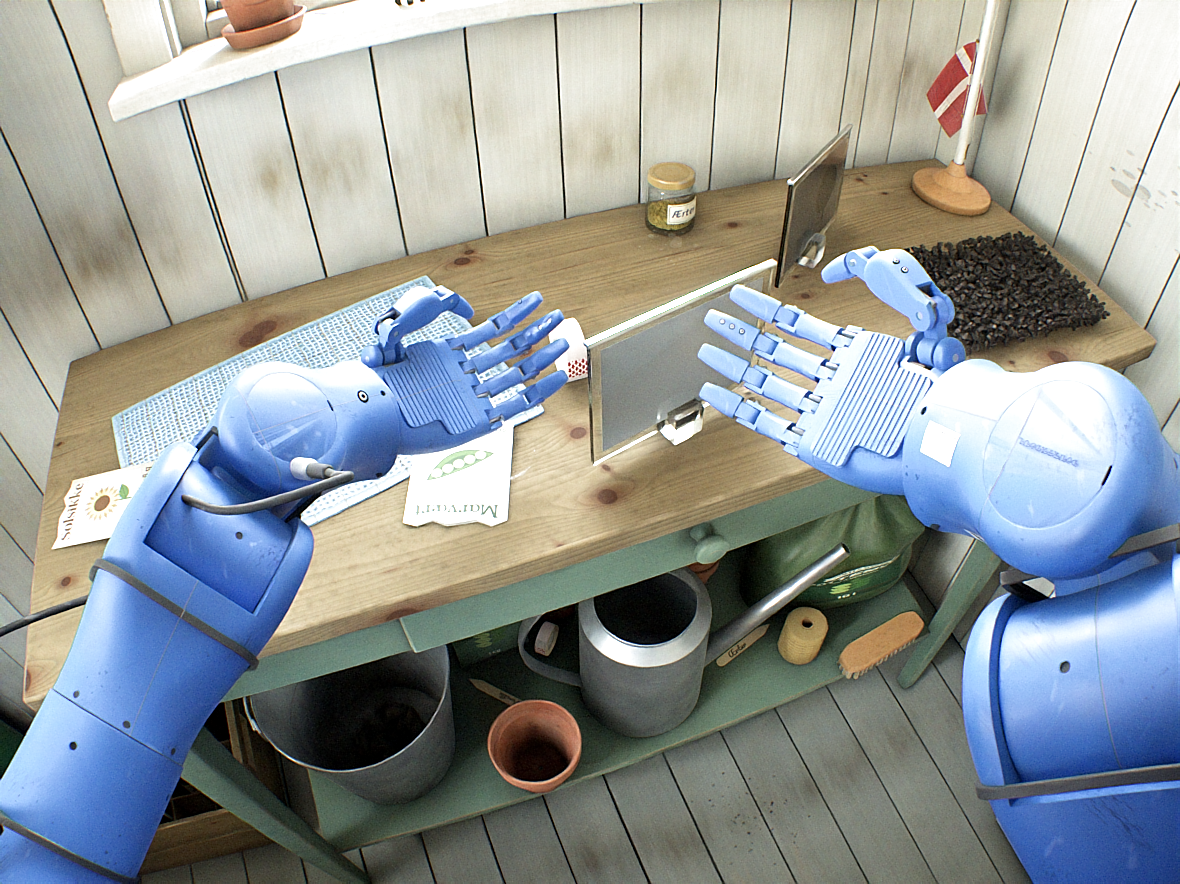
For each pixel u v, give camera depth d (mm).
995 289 757
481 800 1083
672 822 1237
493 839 1222
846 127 755
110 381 718
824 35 820
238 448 373
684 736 1146
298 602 539
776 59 827
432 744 967
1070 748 202
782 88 860
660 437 640
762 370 439
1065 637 213
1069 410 229
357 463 442
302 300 790
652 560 682
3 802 260
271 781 1223
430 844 1214
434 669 1109
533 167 831
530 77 752
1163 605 187
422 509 591
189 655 327
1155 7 666
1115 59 735
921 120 960
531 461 626
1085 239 889
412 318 505
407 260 830
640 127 844
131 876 286
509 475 613
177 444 364
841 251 823
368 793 997
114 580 317
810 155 947
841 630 1258
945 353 332
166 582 328
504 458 624
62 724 283
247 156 697
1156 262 783
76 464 638
